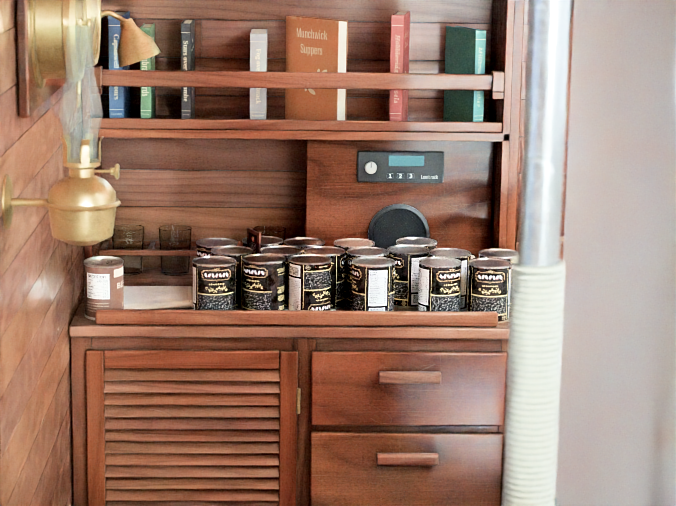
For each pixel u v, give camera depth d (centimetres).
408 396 339.0
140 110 362.8
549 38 155.7
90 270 335.3
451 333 336.4
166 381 337.7
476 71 359.6
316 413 339.0
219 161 381.5
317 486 342.2
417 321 335.8
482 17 377.0
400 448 341.2
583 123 214.7
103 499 341.1
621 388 190.6
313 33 363.9
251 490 343.0
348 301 350.5
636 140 183.8
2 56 249.8
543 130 157.5
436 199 371.4
